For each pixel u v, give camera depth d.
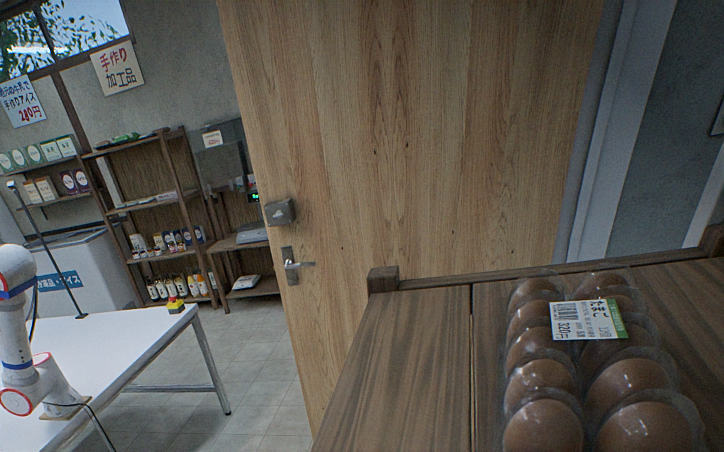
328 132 1.371
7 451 1.600
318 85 1.304
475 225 1.429
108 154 4.138
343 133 1.363
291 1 1.209
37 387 1.520
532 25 1.124
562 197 1.323
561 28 1.116
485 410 0.357
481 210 1.397
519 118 1.236
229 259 4.241
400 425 0.366
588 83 1.194
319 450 0.364
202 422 2.856
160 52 3.516
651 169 1.354
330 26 1.218
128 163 4.135
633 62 1.151
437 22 1.161
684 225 1.416
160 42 3.476
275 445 2.500
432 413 0.369
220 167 3.655
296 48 1.265
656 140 1.313
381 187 1.429
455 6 1.136
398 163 1.375
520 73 1.181
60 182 4.477
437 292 0.553
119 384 1.903
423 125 1.299
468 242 1.466
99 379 1.915
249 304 4.349
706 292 0.419
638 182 1.380
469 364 0.414
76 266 4.324
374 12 1.180
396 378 0.422
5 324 1.332
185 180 4.079
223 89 3.542
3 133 4.332
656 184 1.372
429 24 1.167
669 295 0.429
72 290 4.535
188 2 3.275
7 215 4.852
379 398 0.403
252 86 1.348
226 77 3.486
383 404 0.394
